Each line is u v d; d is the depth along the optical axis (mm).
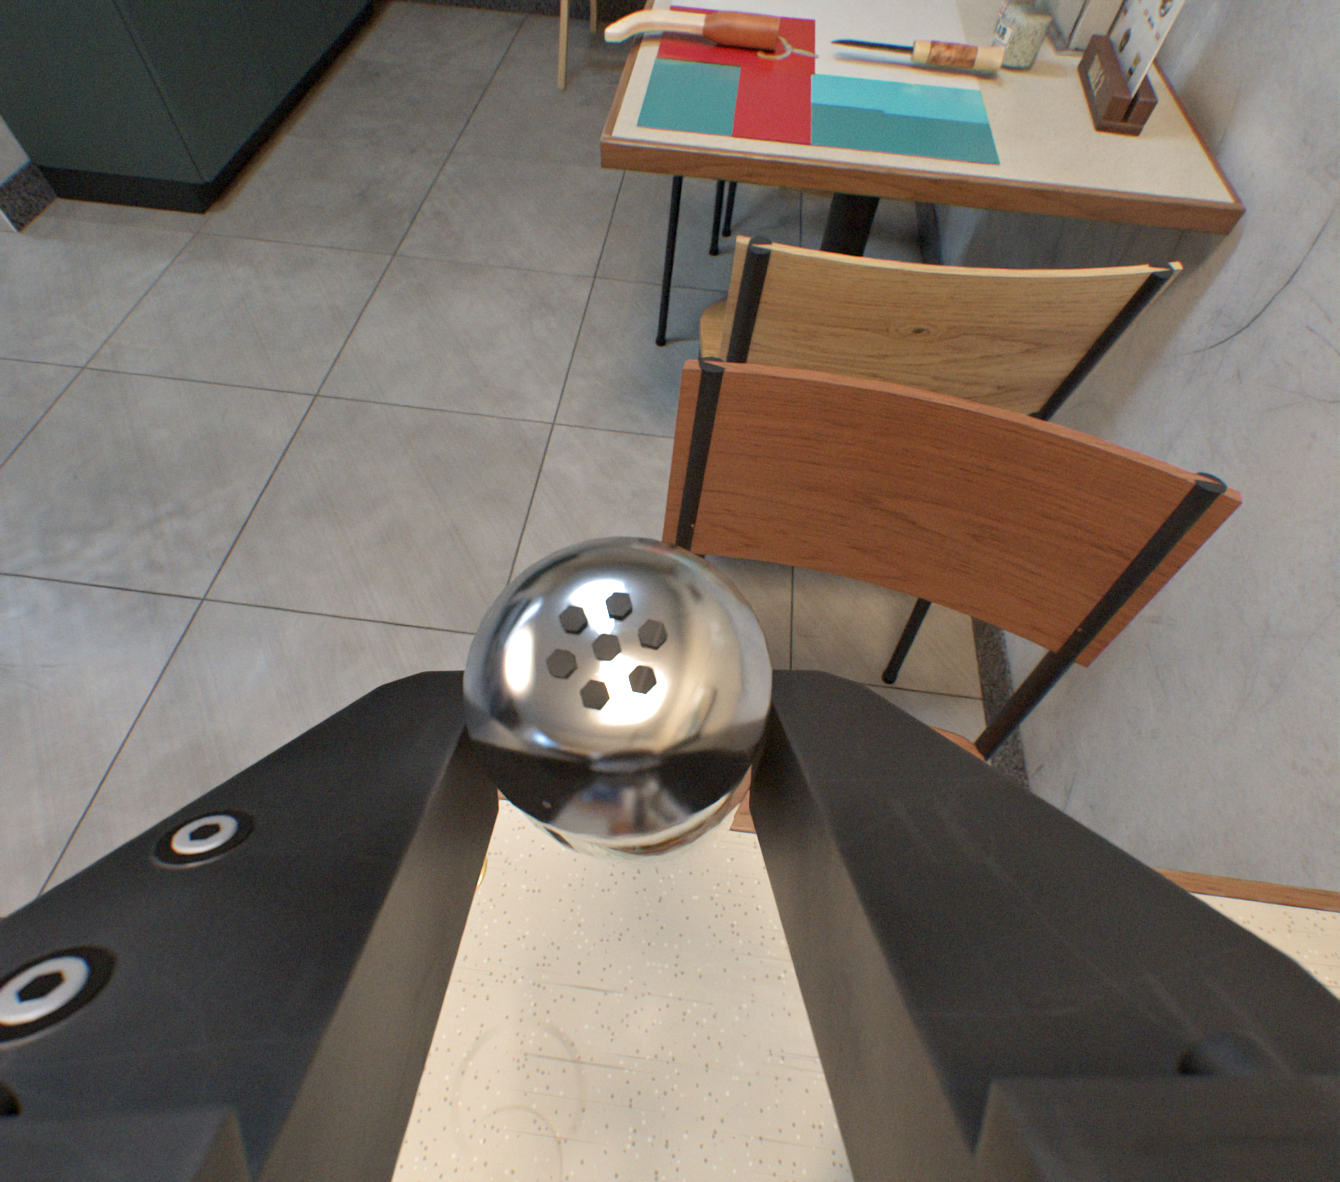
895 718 94
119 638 1256
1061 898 62
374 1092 57
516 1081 319
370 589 1333
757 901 364
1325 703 609
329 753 83
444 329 1741
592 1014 334
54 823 1085
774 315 651
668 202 2089
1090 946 57
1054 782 1012
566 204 2061
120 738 1160
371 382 1630
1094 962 55
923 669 1291
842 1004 66
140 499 1423
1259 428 718
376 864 64
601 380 1667
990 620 618
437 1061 322
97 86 1699
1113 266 1022
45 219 1915
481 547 1395
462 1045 326
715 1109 317
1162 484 477
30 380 1588
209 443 1510
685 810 79
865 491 567
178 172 1857
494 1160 304
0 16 1597
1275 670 663
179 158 1825
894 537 594
